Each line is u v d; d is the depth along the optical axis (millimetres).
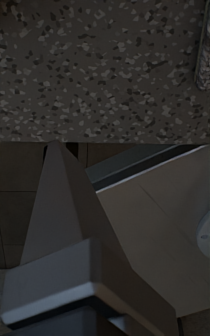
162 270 623
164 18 205
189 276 636
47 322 76
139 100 235
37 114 239
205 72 213
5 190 1641
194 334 1861
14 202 1688
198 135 253
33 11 200
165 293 665
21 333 78
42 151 1519
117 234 565
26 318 89
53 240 102
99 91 231
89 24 205
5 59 216
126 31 209
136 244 580
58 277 88
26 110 237
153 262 609
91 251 88
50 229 106
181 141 256
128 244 580
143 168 494
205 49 205
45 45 212
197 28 209
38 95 231
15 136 249
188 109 241
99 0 198
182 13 204
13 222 1767
